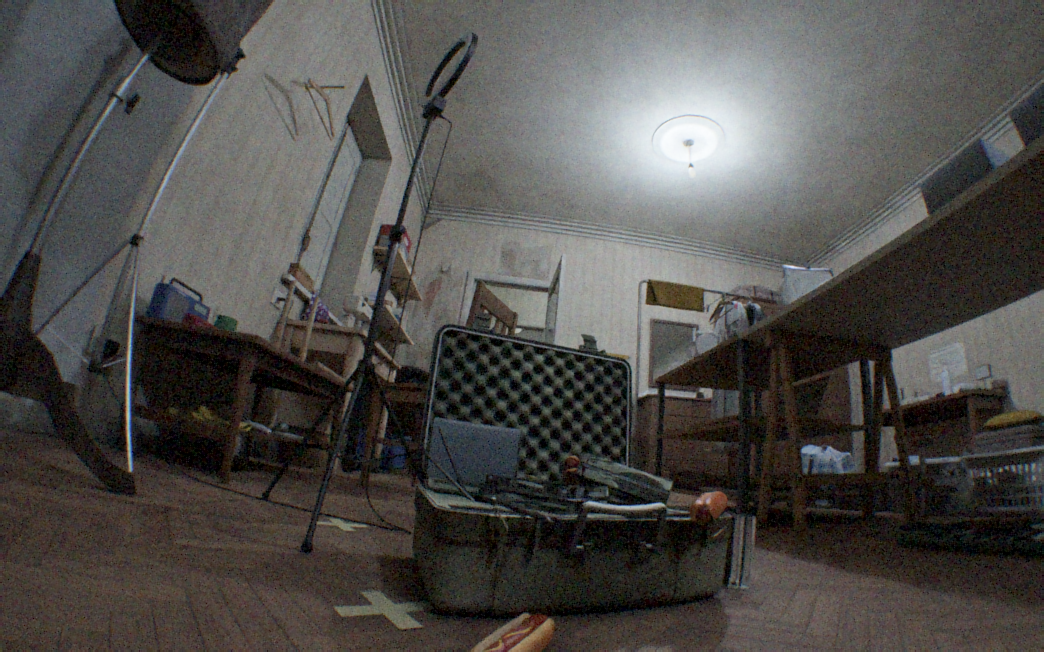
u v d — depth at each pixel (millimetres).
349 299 2431
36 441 591
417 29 2666
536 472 849
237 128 1430
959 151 2692
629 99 3182
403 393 1720
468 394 853
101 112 498
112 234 892
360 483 1641
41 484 387
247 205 1626
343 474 1952
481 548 461
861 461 3836
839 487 1883
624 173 4112
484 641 323
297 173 2009
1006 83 1906
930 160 2969
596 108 3327
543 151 3933
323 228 2969
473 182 4513
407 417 4319
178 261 1243
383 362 2619
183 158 1164
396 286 4205
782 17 2192
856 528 1178
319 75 1975
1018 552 482
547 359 952
